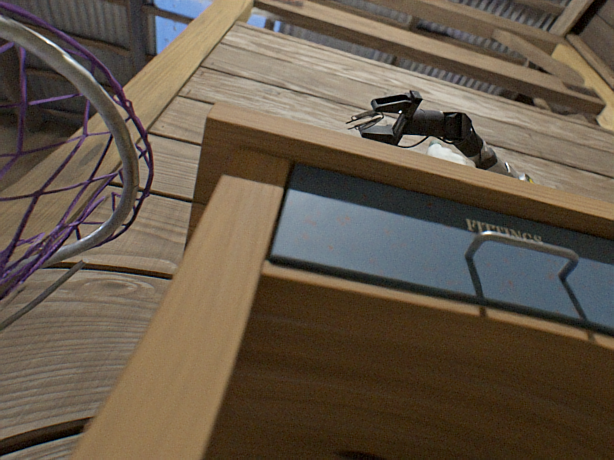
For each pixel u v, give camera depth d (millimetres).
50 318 780
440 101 1876
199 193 536
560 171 1708
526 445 525
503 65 2516
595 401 481
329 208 463
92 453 275
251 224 415
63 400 716
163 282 860
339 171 521
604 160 1905
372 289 403
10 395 719
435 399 489
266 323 418
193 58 1513
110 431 280
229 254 382
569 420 499
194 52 1547
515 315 430
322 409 496
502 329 426
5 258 504
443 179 529
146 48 4101
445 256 459
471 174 549
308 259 403
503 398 487
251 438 515
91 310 796
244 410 491
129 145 613
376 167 518
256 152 499
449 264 452
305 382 471
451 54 2400
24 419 704
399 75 1961
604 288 496
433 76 4085
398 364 456
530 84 2434
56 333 767
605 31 3103
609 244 567
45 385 725
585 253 536
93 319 786
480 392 482
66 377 732
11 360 743
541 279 476
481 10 3546
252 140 496
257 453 528
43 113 4839
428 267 440
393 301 403
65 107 4758
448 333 429
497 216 541
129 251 892
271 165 489
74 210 915
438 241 474
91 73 584
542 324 432
